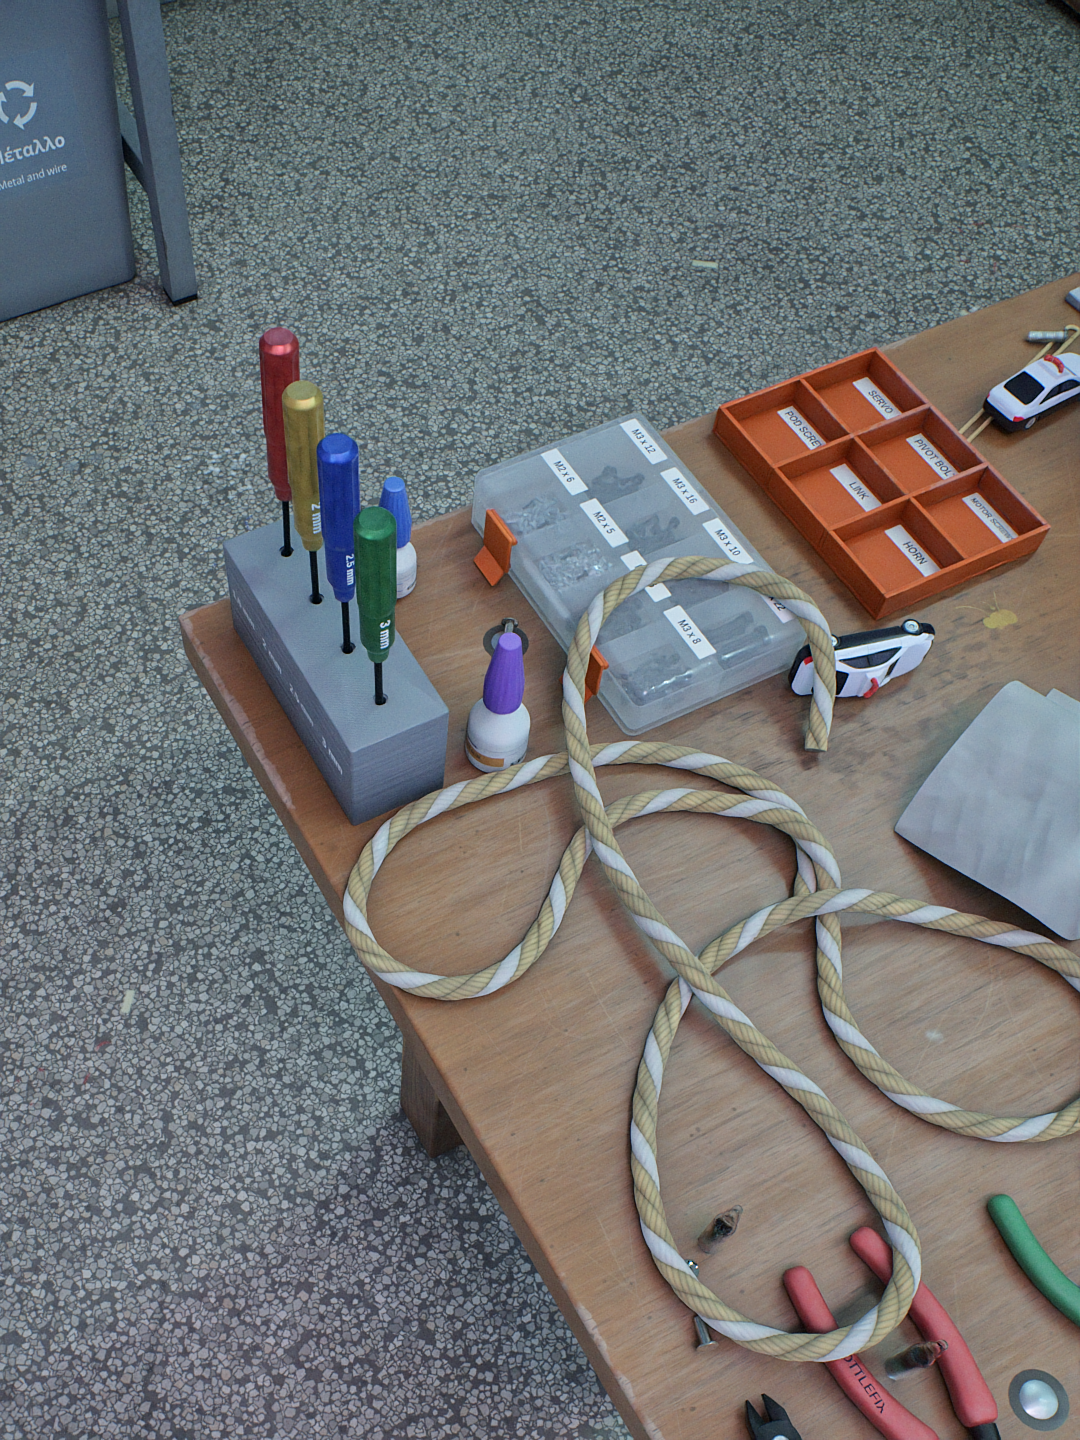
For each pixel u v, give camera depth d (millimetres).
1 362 1834
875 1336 532
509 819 665
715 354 1861
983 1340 556
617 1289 563
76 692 1591
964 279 1937
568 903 636
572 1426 1232
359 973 1432
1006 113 2112
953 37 2200
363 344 1860
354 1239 1305
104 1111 1360
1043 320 831
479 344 1863
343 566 577
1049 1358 553
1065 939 639
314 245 1950
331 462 527
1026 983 629
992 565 736
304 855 678
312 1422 1230
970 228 1988
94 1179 1328
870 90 2133
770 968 630
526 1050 610
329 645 632
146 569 1676
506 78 2134
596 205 1999
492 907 643
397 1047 1395
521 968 618
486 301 1902
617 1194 581
